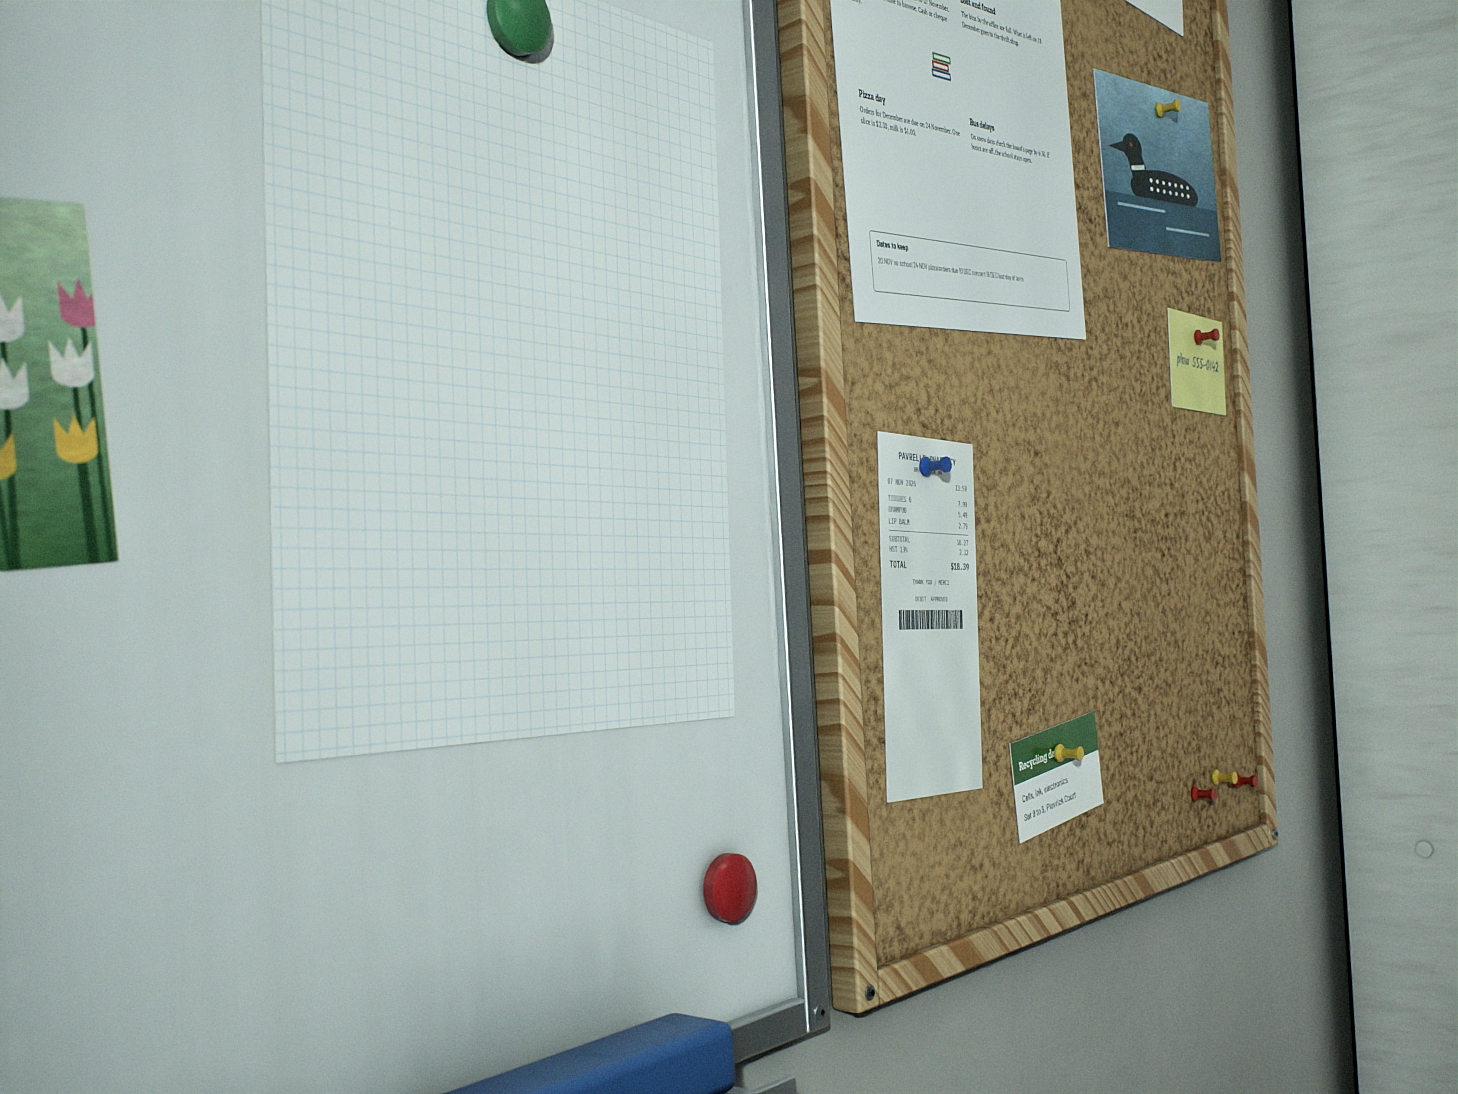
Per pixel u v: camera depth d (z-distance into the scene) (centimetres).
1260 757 105.1
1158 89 99.4
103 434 46.5
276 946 49.9
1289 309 116.5
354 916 52.2
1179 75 101.9
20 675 44.4
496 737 56.9
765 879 67.6
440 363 56.0
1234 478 104.9
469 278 57.2
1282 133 117.2
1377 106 112.2
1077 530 89.0
